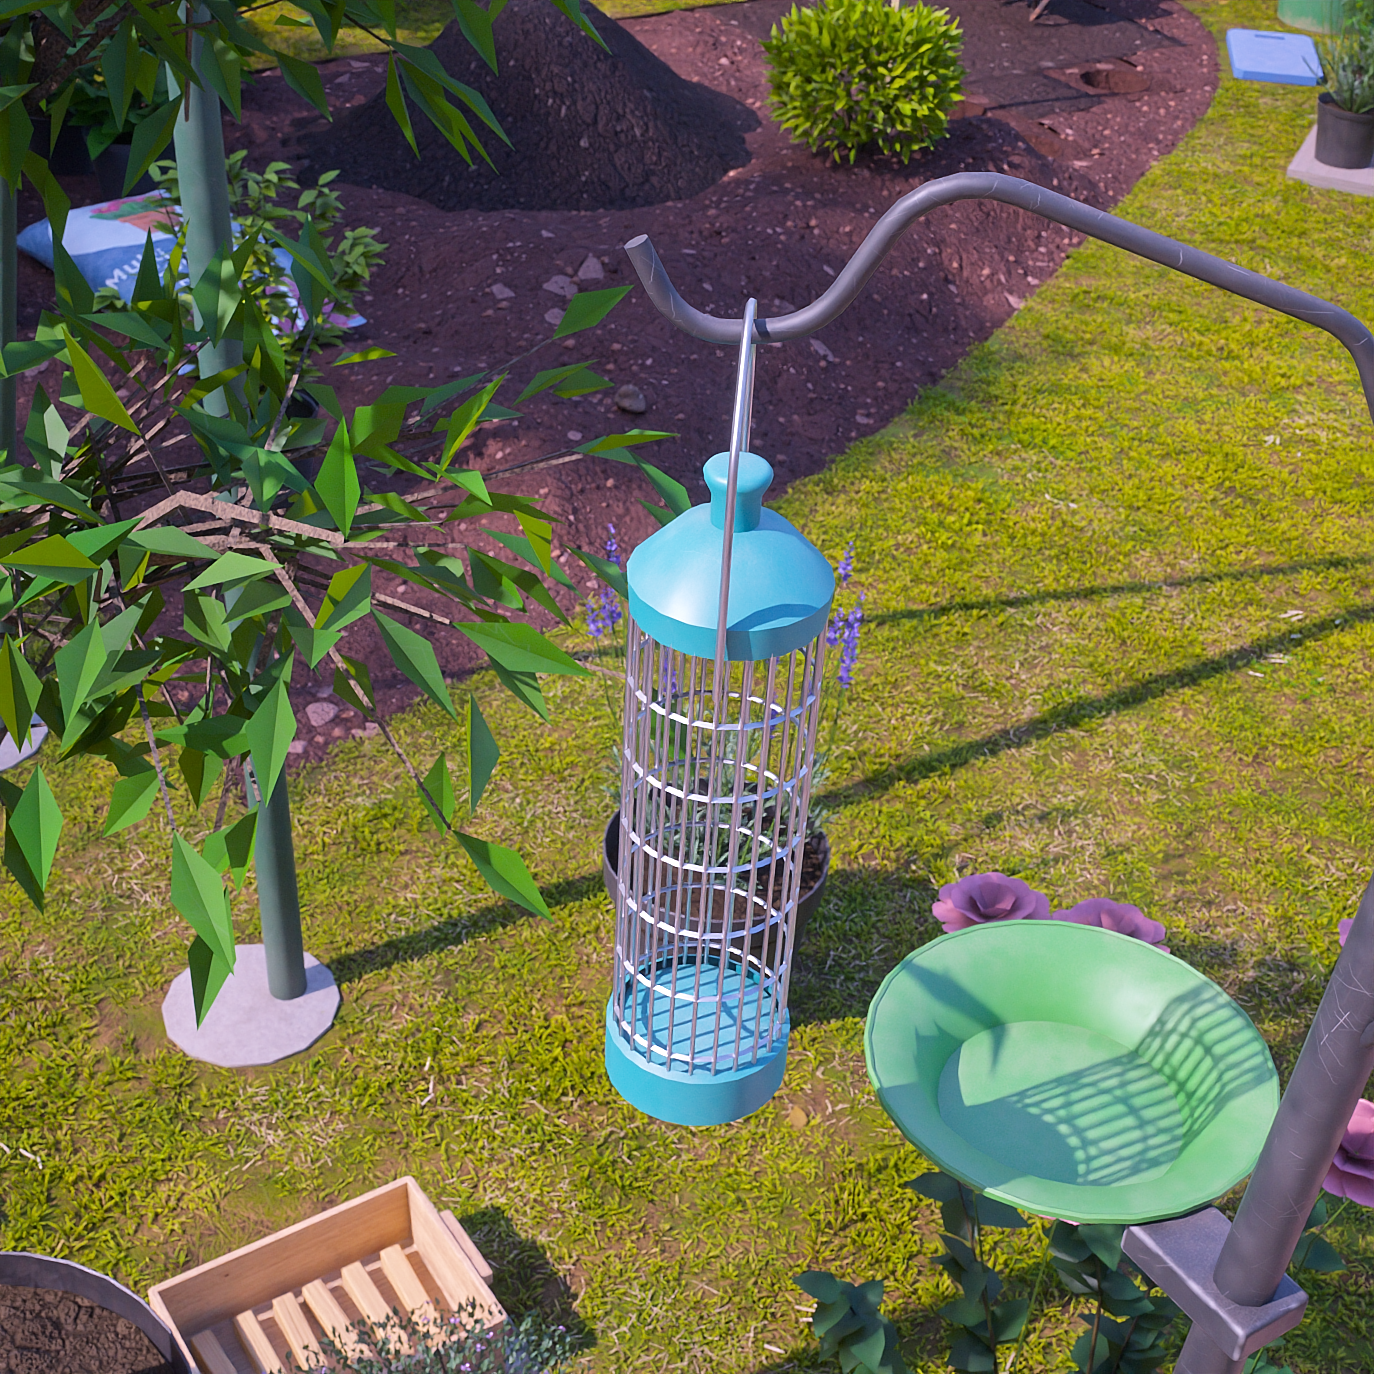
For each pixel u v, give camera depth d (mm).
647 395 3804
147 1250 2235
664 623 635
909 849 2879
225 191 2060
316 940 2659
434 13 5921
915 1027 948
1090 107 5581
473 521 3536
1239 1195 2382
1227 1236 829
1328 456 3938
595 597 3415
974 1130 933
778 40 4662
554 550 3474
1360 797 3032
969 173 572
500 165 4684
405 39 5733
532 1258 2254
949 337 4329
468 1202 2308
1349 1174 1270
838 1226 2302
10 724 778
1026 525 3644
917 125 4651
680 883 690
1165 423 4006
